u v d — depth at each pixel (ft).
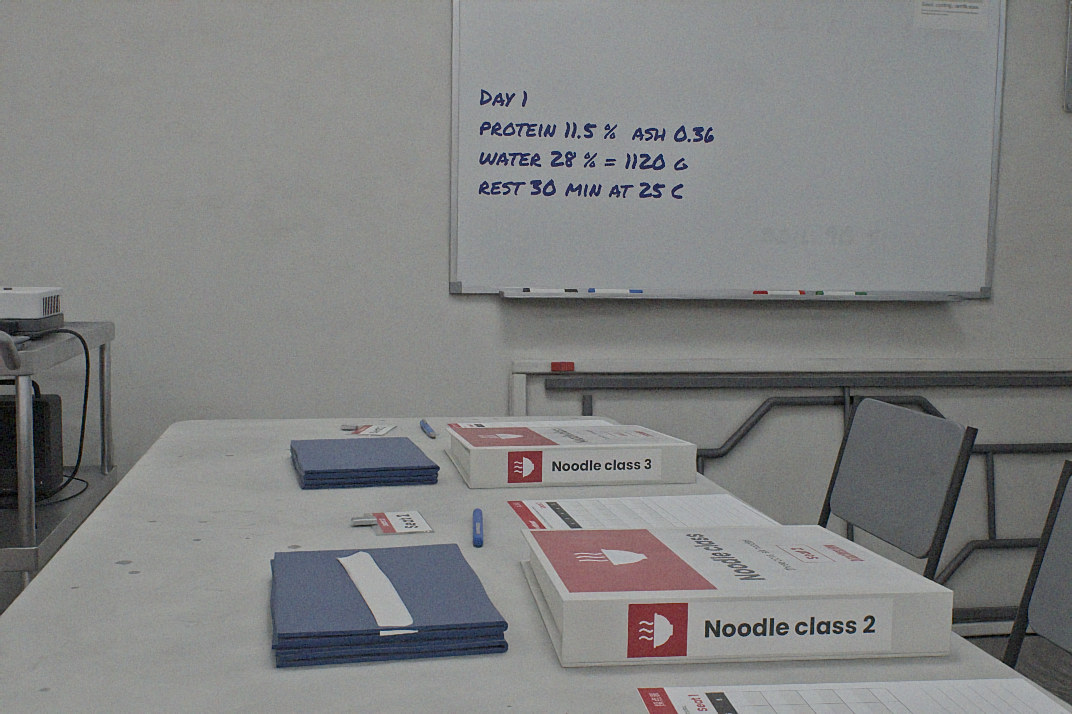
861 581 2.853
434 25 9.201
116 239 8.930
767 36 9.653
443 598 2.918
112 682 2.528
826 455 9.949
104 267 8.934
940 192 10.067
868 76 9.846
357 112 9.160
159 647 2.750
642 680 2.591
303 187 9.142
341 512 4.162
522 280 9.485
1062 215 10.344
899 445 5.886
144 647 2.748
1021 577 10.213
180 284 9.048
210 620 2.952
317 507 4.234
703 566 3.010
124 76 8.825
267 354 9.219
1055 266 10.381
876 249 10.013
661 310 9.766
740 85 9.653
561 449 4.663
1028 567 10.230
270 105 9.037
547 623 2.942
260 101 9.021
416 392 9.462
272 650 2.742
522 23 9.281
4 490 7.589
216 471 4.867
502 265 9.444
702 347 9.863
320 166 9.150
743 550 3.223
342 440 5.222
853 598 2.734
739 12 9.591
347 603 2.847
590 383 9.520
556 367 9.458
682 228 9.684
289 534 3.836
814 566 3.022
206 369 9.146
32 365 6.111
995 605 10.154
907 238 10.054
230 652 2.724
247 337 9.178
